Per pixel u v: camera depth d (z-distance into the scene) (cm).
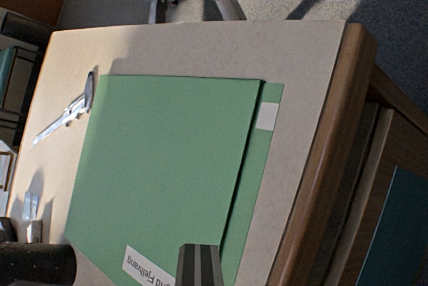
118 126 43.5
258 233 27.5
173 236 33.0
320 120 25.9
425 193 55.7
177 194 33.6
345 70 24.7
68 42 64.9
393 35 95.8
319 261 40.7
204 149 32.1
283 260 25.5
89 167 47.1
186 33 38.7
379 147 38.4
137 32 46.5
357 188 39.5
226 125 30.7
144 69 43.4
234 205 29.6
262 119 29.2
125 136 41.9
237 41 32.9
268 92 29.2
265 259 26.6
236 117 30.1
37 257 43.8
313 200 25.1
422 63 88.9
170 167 35.0
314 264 41.1
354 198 39.5
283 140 27.5
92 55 55.4
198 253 13.0
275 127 28.2
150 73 42.3
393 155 40.8
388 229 45.9
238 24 33.2
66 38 66.2
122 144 42.1
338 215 40.2
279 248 26.3
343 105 24.8
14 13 267.7
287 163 26.9
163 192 35.1
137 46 45.7
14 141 306.8
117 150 42.7
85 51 57.9
